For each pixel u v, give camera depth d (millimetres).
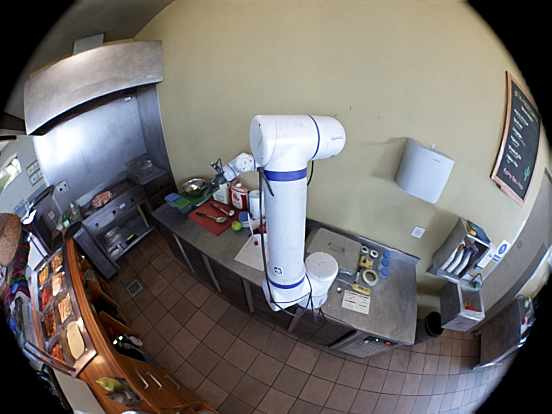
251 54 828
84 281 797
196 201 1537
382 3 295
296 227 505
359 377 951
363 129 801
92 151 1388
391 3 265
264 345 1287
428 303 1076
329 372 1045
